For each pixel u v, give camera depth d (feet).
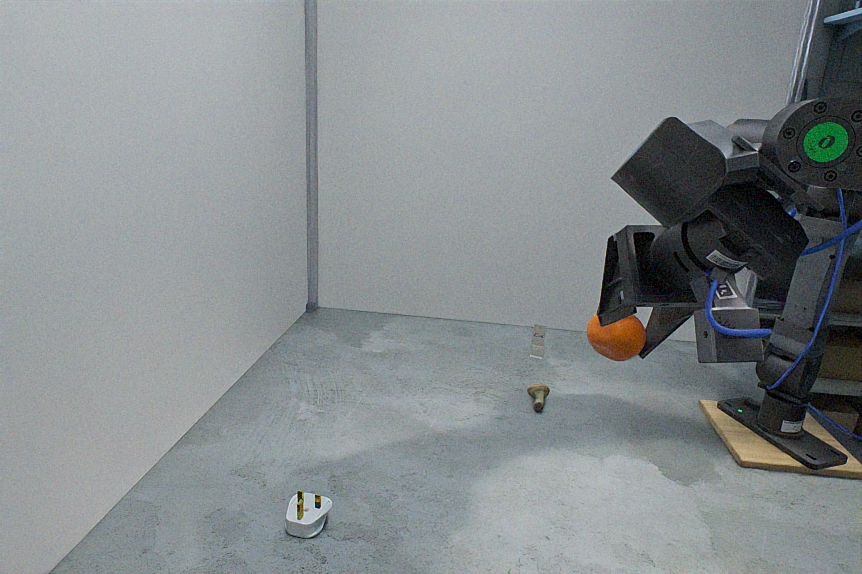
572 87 3.706
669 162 1.295
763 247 1.264
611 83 3.670
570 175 3.875
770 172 1.283
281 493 2.266
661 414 3.055
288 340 3.742
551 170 3.880
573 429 2.861
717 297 1.395
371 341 3.803
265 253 3.411
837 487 2.491
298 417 2.827
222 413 2.821
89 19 1.781
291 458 2.496
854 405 6.840
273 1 3.189
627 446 2.735
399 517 2.171
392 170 4.012
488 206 4.006
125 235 2.066
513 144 3.859
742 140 1.233
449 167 3.958
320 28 3.785
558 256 4.053
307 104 3.881
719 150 1.257
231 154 2.852
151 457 2.360
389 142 3.956
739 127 1.965
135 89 2.046
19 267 1.598
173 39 2.254
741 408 3.015
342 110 3.929
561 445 2.714
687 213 1.319
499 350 3.776
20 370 1.632
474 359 3.615
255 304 3.326
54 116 1.676
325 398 3.027
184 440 2.578
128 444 2.191
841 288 6.107
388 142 3.957
